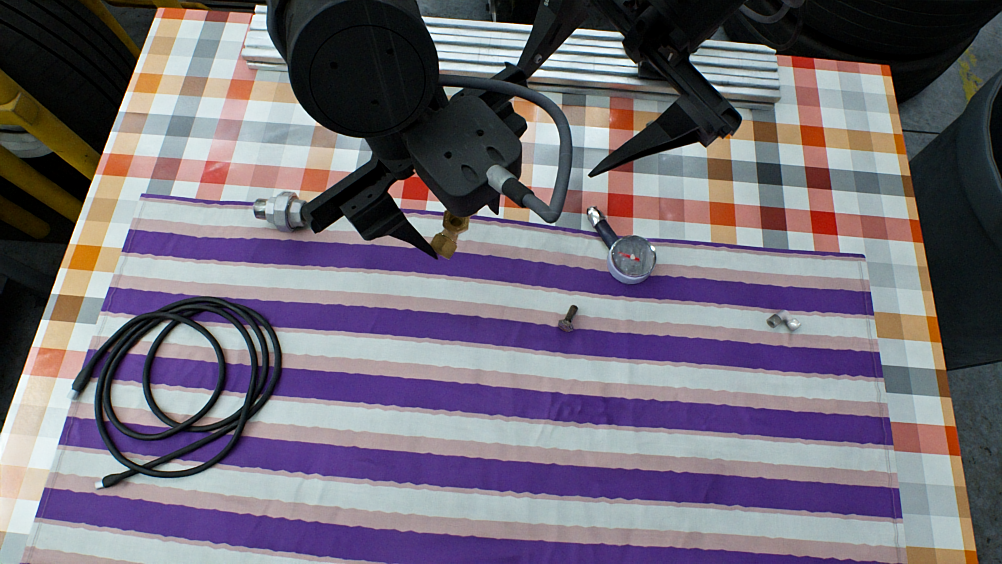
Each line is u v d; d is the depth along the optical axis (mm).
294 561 584
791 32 1648
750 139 770
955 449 635
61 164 1525
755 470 623
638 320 679
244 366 652
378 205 344
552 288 691
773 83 766
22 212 1525
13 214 1498
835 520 607
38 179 1313
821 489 617
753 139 770
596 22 1927
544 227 719
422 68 240
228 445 614
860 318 685
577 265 702
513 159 278
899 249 718
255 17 789
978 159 965
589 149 760
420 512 603
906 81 1656
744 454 629
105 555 582
